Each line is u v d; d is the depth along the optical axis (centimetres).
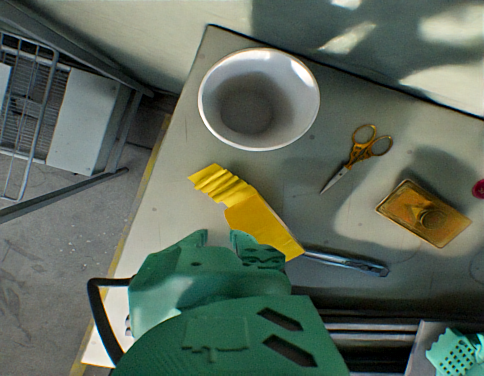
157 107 118.0
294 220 32.7
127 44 46.9
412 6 15.8
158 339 8.3
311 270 34.8
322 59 27.4
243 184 28.5
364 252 34.4
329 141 30.2
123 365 7.7
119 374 7.5
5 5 36.6
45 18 46.9
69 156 93.0
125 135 103.4
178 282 10.7
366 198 32.3
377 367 37.0
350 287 35.8
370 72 27.0
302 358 7.9
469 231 34.3
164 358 7.6
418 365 35.3
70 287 140.8
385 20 17.7
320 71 28.1
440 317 36.3
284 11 20.3
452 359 33.1
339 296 36.1
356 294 36.2
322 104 29.0
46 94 54.6
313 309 9.8
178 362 7.5
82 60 56.9
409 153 31.0
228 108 28.1
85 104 88.6
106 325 11.4
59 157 92.9
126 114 118.2
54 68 53.5
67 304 143.5
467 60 19.7
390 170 31.5
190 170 30.3
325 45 24.0
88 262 137.2
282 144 19.1
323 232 33.3
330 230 33.3
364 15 17.9
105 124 90.6
